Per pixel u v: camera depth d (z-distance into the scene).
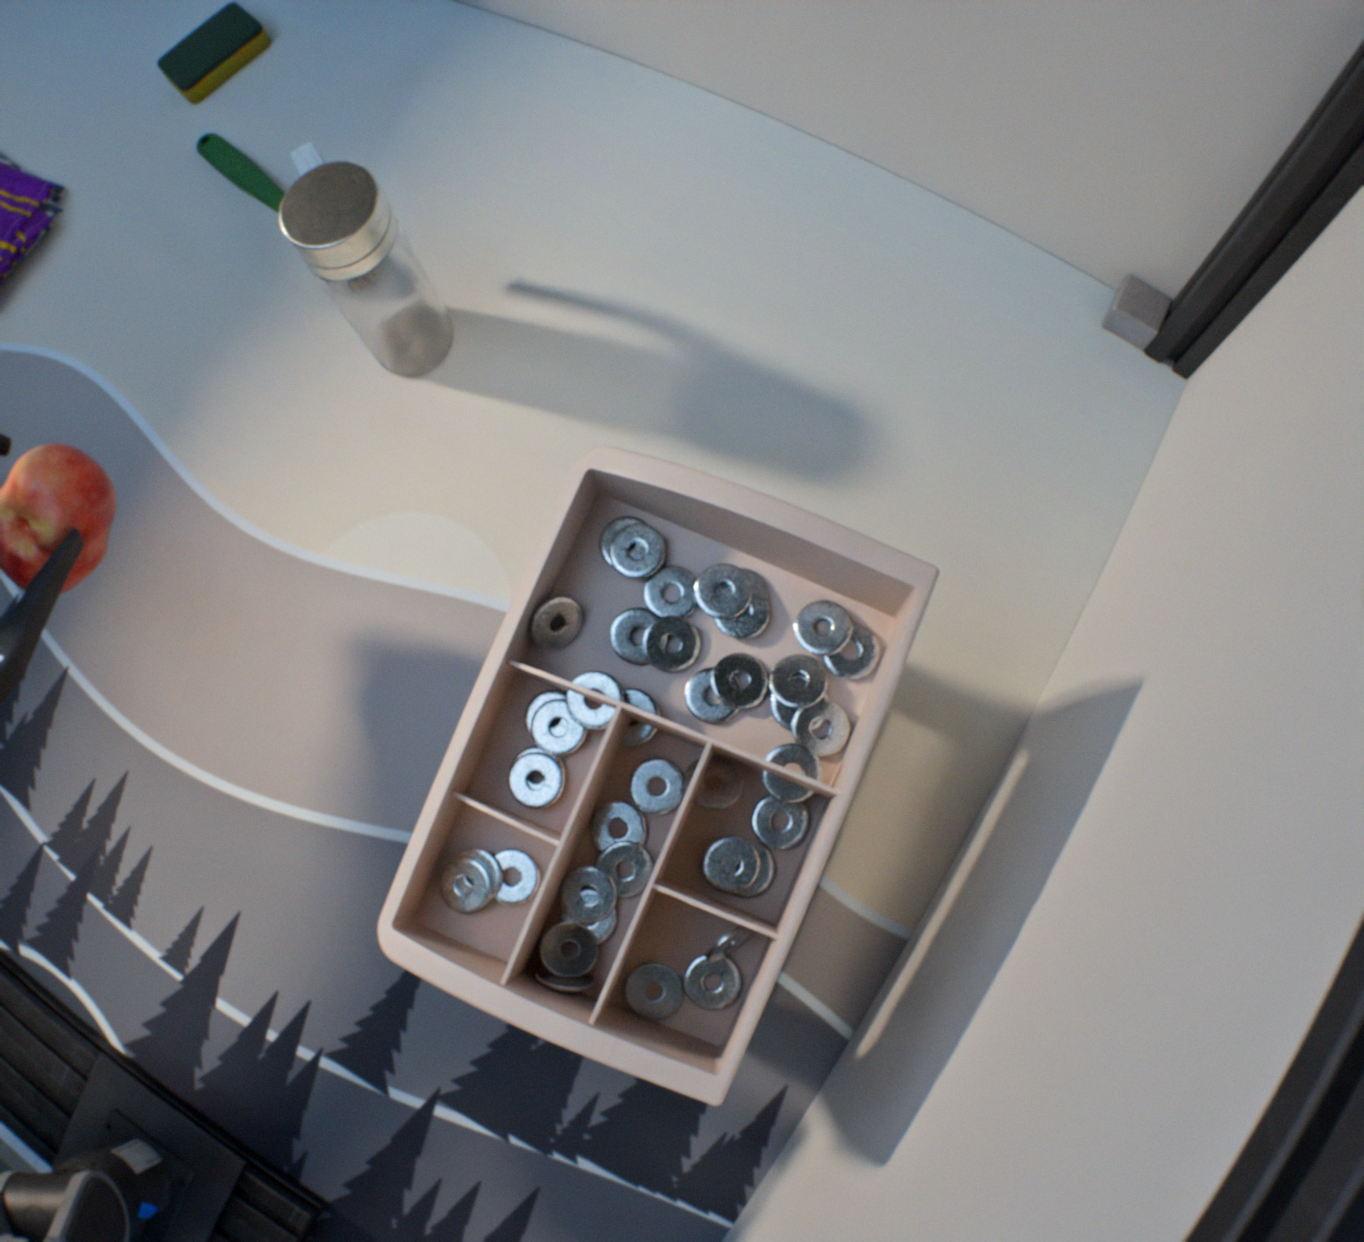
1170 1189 0.244
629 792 0.555
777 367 0.822
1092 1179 0.290
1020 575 0.791
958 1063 0.488
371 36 0.889
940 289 0.824
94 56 0.915
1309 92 0.497
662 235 0.842
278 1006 0.777
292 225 0.632
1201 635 0.477
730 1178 0.744
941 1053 0.524
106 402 0.852
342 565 0.819
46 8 0.936
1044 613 0.786
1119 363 0.809
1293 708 0.335
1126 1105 0.300
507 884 0.555
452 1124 0.759
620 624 0.563
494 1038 0.767
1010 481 0.801
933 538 0.798
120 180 0.885
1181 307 0.723
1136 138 0.637
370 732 0.801
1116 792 0.487
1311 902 0.259
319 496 0.828
